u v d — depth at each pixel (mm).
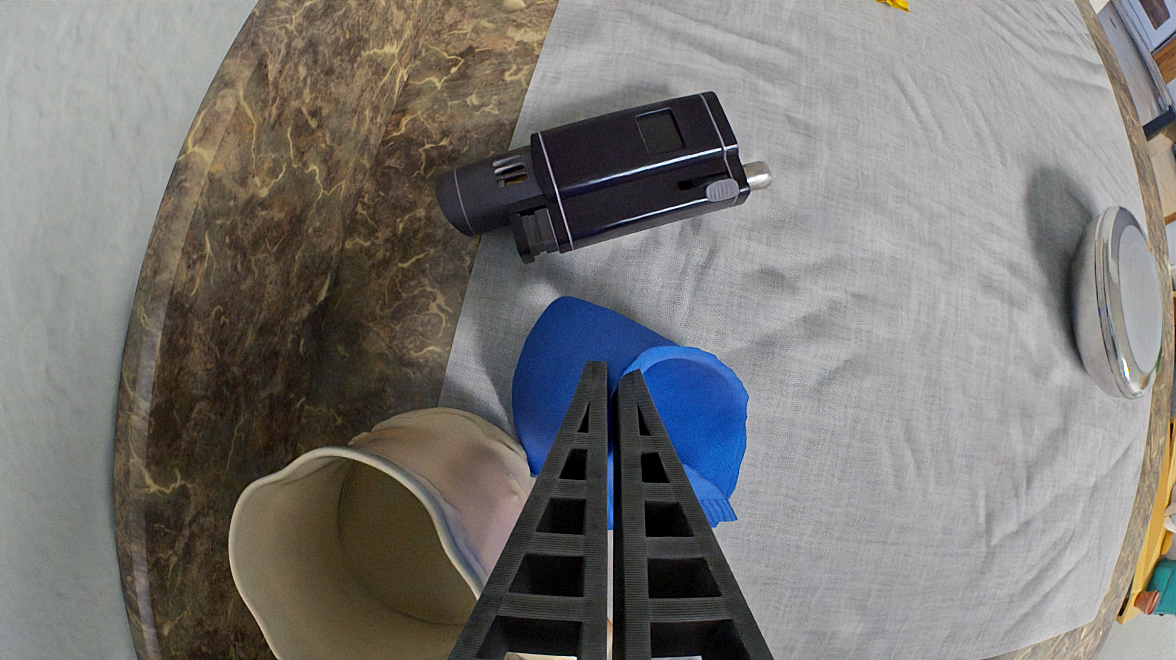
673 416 188
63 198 73
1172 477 520
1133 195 196
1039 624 164
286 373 181
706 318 199
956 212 200
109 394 104
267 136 138
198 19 102
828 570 183
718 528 188
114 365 106
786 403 193
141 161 102
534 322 202
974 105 208
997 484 182
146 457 106
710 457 181
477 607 60
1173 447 539
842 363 194
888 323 195
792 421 192
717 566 67
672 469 82
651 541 71
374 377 203
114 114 84
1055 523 174
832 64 213
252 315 154
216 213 124
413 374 202
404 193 213
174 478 119
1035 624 165
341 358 204
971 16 217
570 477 91
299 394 193
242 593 99
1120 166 199
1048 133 205
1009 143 204
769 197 205
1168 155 1109
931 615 175
